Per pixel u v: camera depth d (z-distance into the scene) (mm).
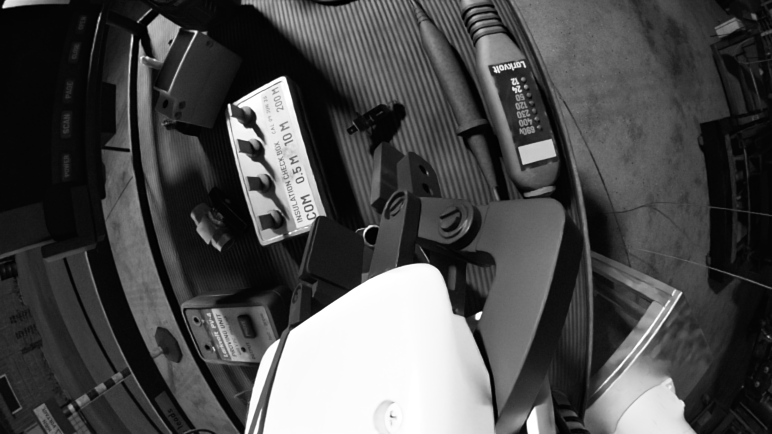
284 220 214
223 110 246
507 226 52
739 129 582
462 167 223
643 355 294
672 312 279
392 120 226
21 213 67
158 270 272
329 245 135
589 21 860
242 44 235
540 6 893
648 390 295
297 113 204
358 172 235
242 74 239
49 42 68
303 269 118
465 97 197
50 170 92
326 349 54
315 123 235
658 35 779
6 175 52
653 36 789
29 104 66
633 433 260
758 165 390
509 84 184
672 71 797
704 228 861
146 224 269
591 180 965
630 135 906
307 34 226
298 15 224
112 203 1351
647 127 882
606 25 845
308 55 228
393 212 79
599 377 346
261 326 220
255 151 205
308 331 68
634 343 320
